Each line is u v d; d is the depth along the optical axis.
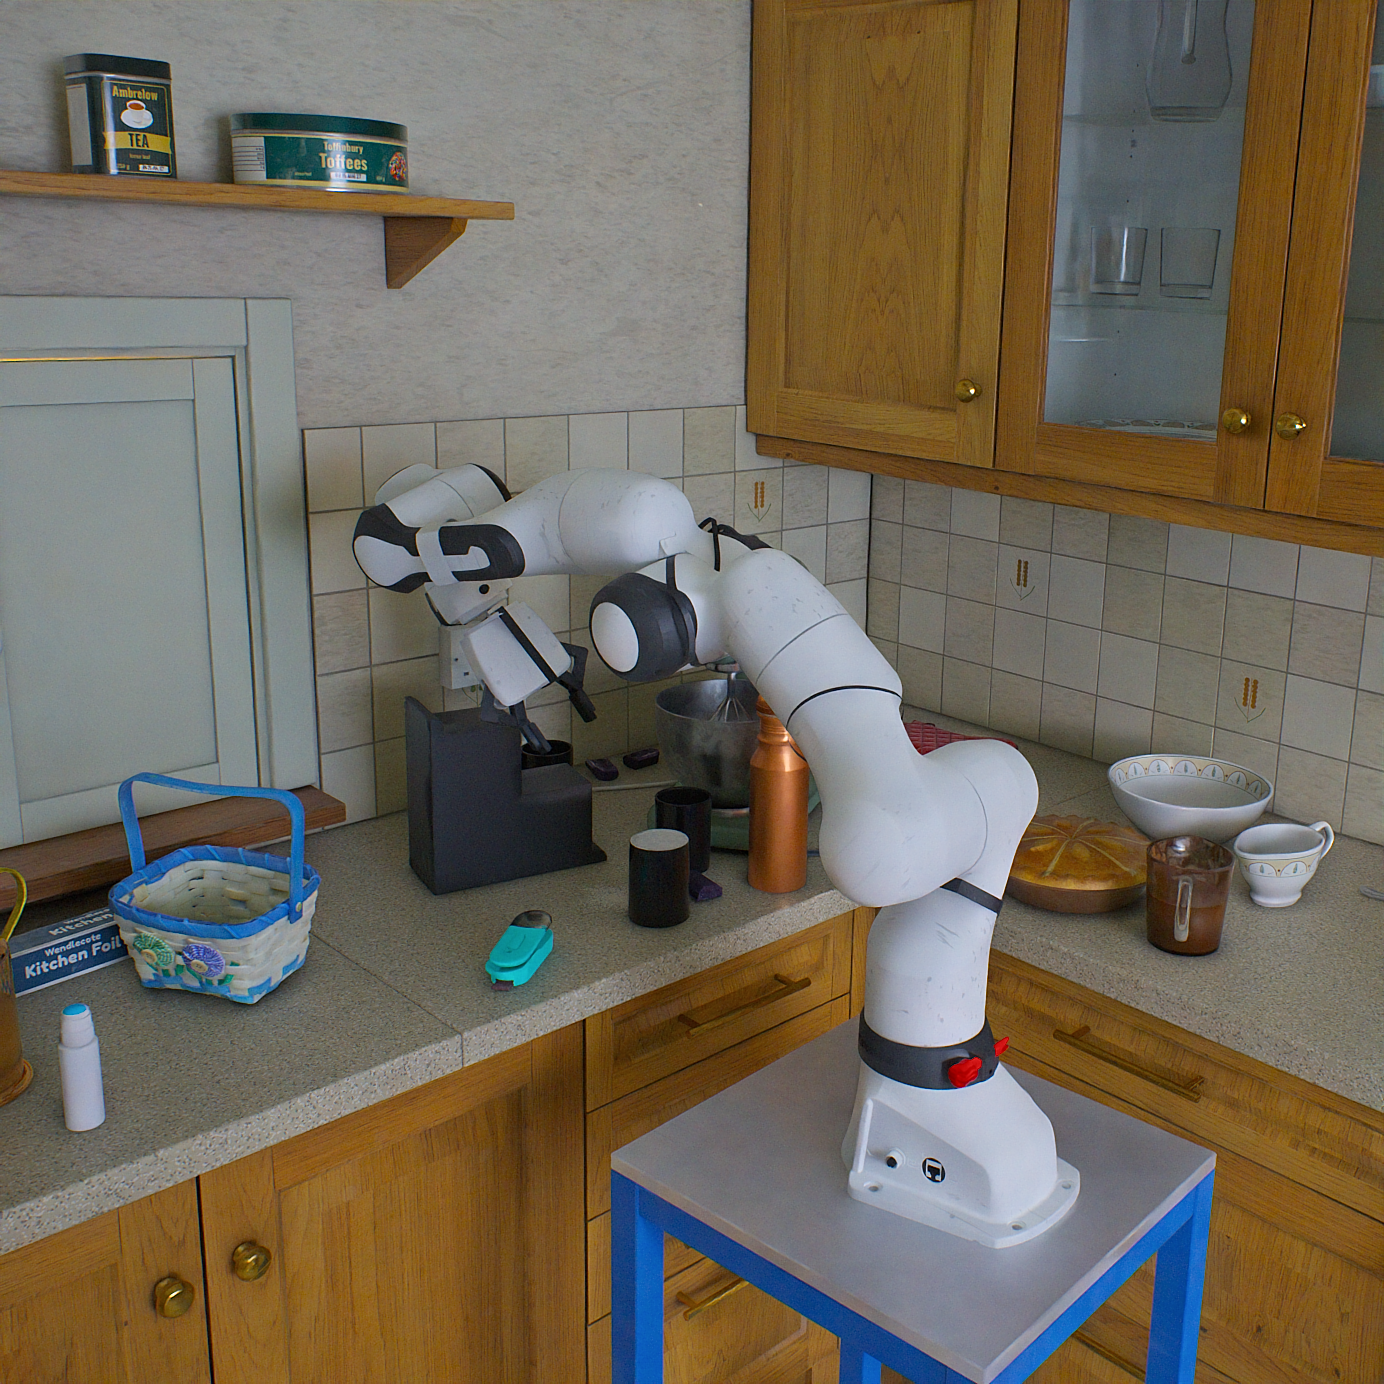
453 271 2.066
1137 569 2.381
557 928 1.801
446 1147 1.613
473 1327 1.684
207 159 1.801
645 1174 1.358
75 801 1.830
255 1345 1.482
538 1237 1.729
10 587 1.740
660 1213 1.356
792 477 2.601
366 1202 1.549
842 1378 1.755
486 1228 1.671
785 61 2.318
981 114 2.074
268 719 1.978
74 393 1.744
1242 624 2.264
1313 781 2.220
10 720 1.759
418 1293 1.619
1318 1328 1.676
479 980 1.665
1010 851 1.343
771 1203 1.322
